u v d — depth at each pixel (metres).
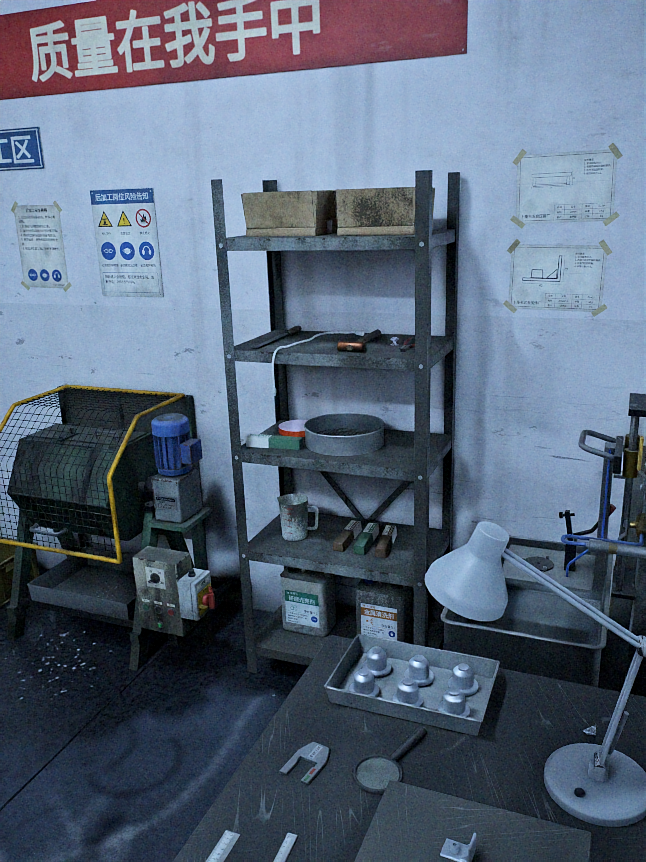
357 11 2.432
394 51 2.426
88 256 3.107
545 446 2.630
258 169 2.721
